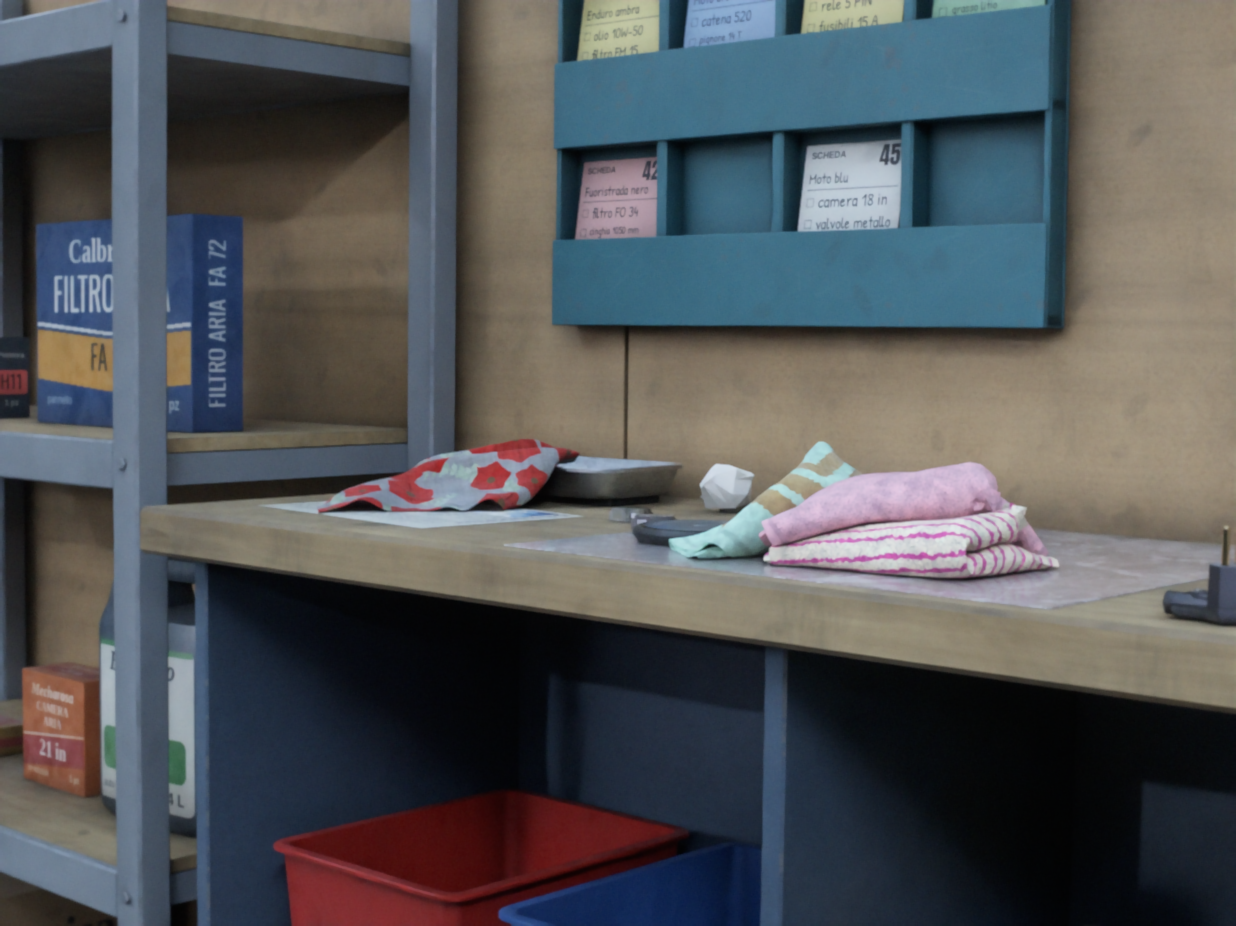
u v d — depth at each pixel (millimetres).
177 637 1864
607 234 1822
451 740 1863
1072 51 1500
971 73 1525
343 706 1760
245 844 1684
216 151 2266
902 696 1319
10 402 2159
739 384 1742
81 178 2467
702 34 1735
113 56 1700
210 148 2274
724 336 1752
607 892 1538
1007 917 1442
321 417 2152
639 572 1236
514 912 1453
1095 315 1497
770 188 1704
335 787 1758
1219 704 969
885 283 1589
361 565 1424
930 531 1171
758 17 1692
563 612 1285
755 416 1731
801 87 1639
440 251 1956
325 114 2126
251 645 1678
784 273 1660
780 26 1657
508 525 1498
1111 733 1482
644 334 1818
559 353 1895
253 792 1688
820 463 1309
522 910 1467
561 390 1895
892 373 1629
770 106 1663
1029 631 1043
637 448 1830
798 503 1279
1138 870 1471
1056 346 1521
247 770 1682
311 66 1871
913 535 1176
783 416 1710
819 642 1140
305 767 1730
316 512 1584
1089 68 1491
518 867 1838
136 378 1698
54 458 1797
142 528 1618
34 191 2547
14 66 1832
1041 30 1480
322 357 2146
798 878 1240
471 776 1886
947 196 1580
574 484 1674
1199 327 1438
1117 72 1475
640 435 1827
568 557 1284
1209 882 1431
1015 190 1536
